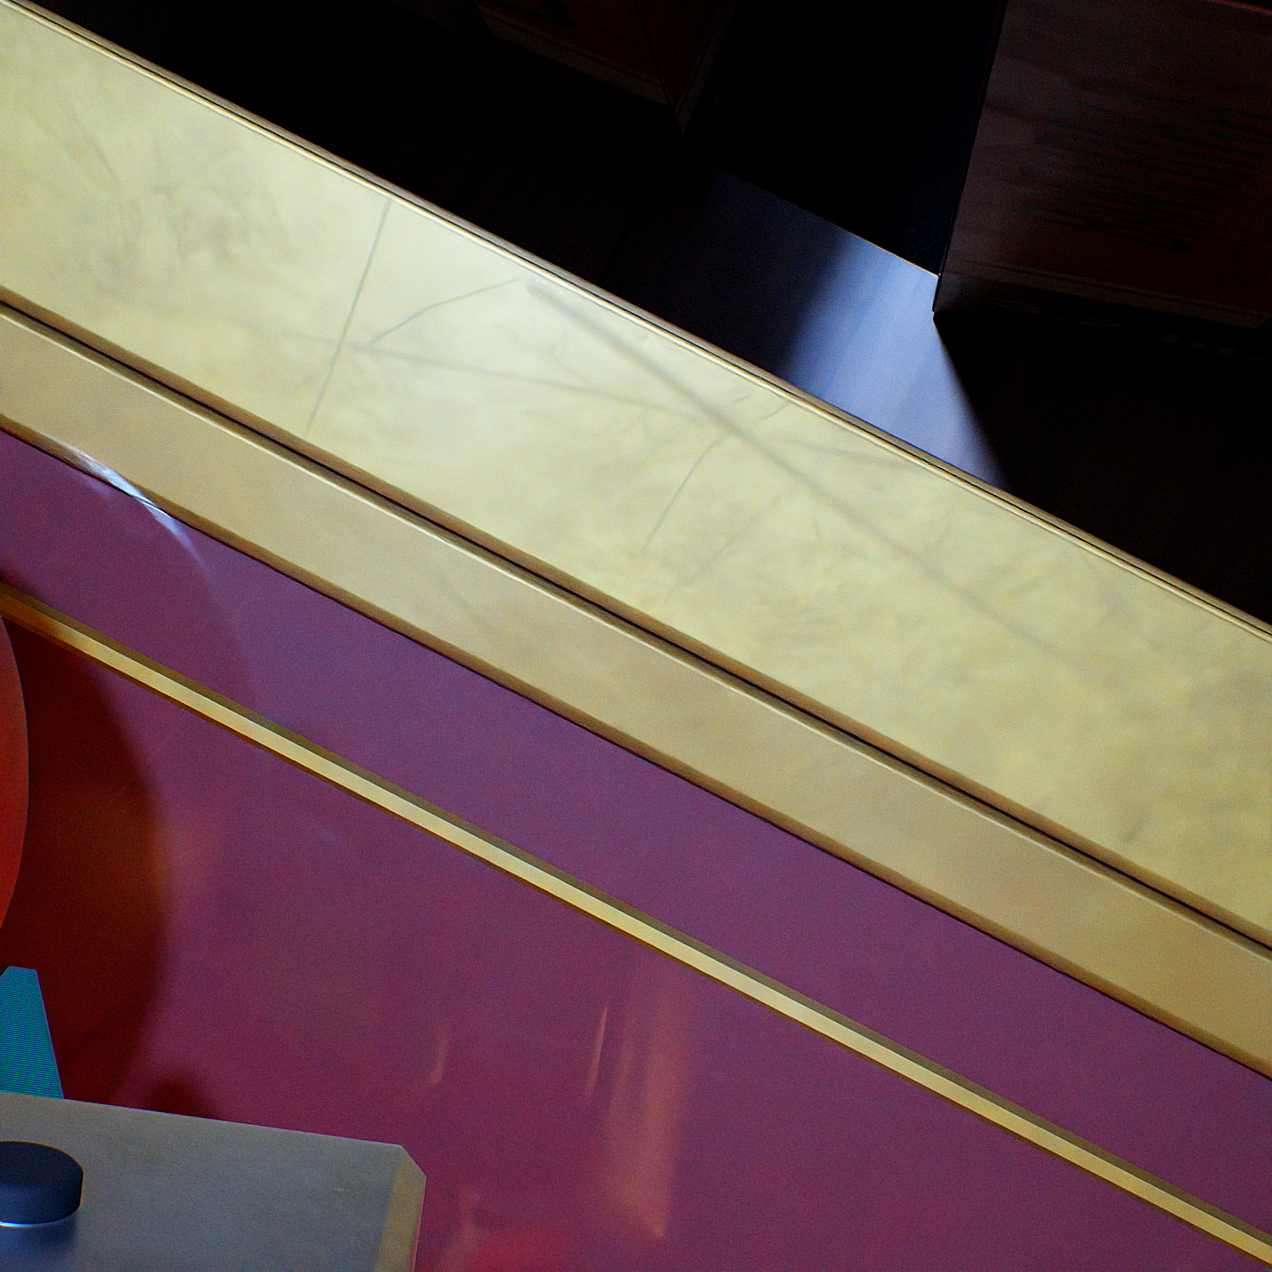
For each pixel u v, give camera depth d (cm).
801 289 86.5
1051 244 67.7
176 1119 17.3
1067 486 86.1
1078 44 46.9
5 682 22.4
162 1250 15.7
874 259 86.4
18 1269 15.3
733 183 86.7
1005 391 86.2
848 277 86.5
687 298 86.7
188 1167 16.7
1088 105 51.4
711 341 86.7
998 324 84.7
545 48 71.8
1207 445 85.9
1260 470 85.8
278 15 87.5
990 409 86.2
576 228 86.9
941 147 85.6
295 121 87.4
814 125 85.8
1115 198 59.8
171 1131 17.1
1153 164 55.3
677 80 71.2
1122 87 49.3
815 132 85.9
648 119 75.6
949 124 85.6
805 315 86.5
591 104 77.4
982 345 86.2
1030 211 63.8
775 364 86.6
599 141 83.7
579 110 79.5
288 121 87.4
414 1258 17.2
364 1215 16.4
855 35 85.7
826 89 85.8
